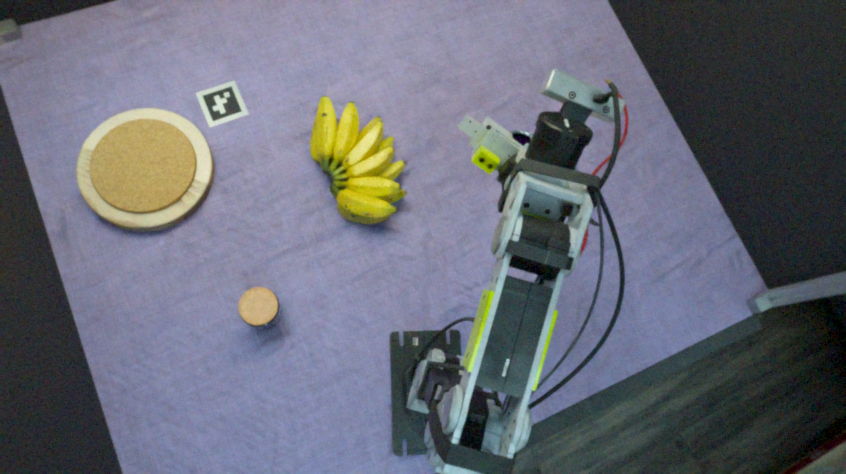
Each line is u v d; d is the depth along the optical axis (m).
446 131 1.163
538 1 1.275
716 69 1.091
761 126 1.045
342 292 1.052
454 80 1.196
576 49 1.257
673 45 1.168
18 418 0.694
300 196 1.087
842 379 2.025
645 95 1.251
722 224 1.196
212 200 1.062
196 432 0.959
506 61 1.224
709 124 1.156
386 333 1.044
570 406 1.059
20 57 1.081
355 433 0.993
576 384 1.068
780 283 1.136
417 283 1.075
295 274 1.048
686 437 1.895
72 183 1.035
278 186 1.086
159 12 1.143
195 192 1.031
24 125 1.050
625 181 1.190
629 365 1.091
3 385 0.690
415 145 1.146
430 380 0.783
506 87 1.208
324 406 0.997
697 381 1.950
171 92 1.104
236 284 1.029
